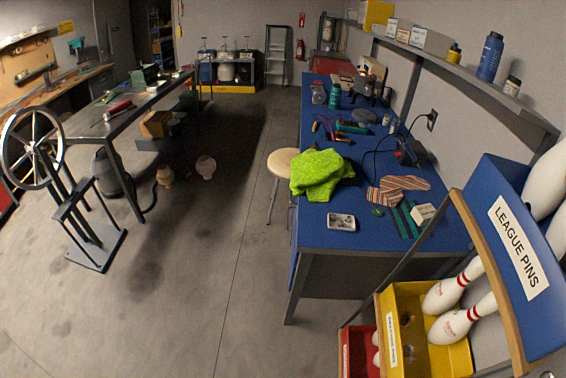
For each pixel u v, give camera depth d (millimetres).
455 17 714
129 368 925
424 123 1134
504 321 228
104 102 1615
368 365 1018
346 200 820
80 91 2780
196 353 1088
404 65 1346
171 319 1224
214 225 1824
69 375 741
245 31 3898
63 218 992
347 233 709
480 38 589
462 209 416
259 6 3545
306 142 1101
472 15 593
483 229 354
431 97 1046
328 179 860
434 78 998
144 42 4640
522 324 194
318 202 805
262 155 2587
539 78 351
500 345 404
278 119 3298
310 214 762
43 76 2015
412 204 817
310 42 3967
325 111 1407
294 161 956
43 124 2388
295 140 2872
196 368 1018
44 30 1697
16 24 1210
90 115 1446
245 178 2277
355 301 1400
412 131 1279
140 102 1581
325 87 1805
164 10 4599
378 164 1006
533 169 328
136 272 1430
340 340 1152
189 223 1818
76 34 2504
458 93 808
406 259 662
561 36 210
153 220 1805
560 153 246
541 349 133
